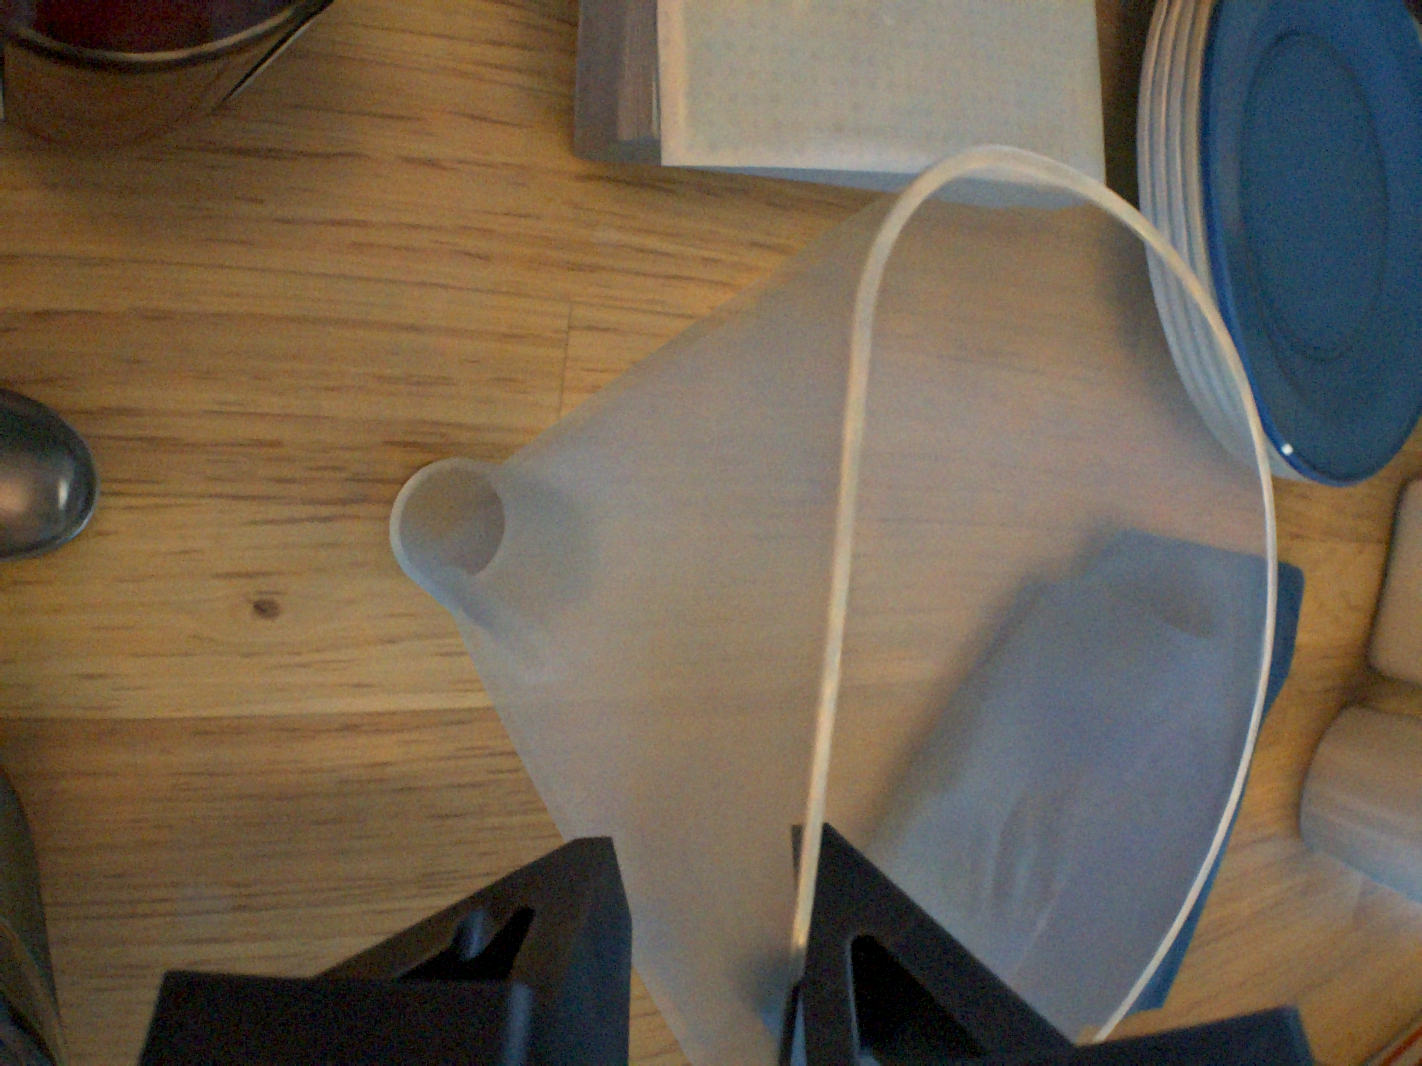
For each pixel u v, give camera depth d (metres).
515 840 0.253
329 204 0.205
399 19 0.204
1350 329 0.367
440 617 0.234
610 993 0.116
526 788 0.252
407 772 0.236
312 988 0.082
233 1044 0.078
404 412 0.222
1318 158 0.340
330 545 0.219
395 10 0.203
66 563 0.190
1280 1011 0.072
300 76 0.196
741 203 0.255
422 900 0.243
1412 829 0.410
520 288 0.230
